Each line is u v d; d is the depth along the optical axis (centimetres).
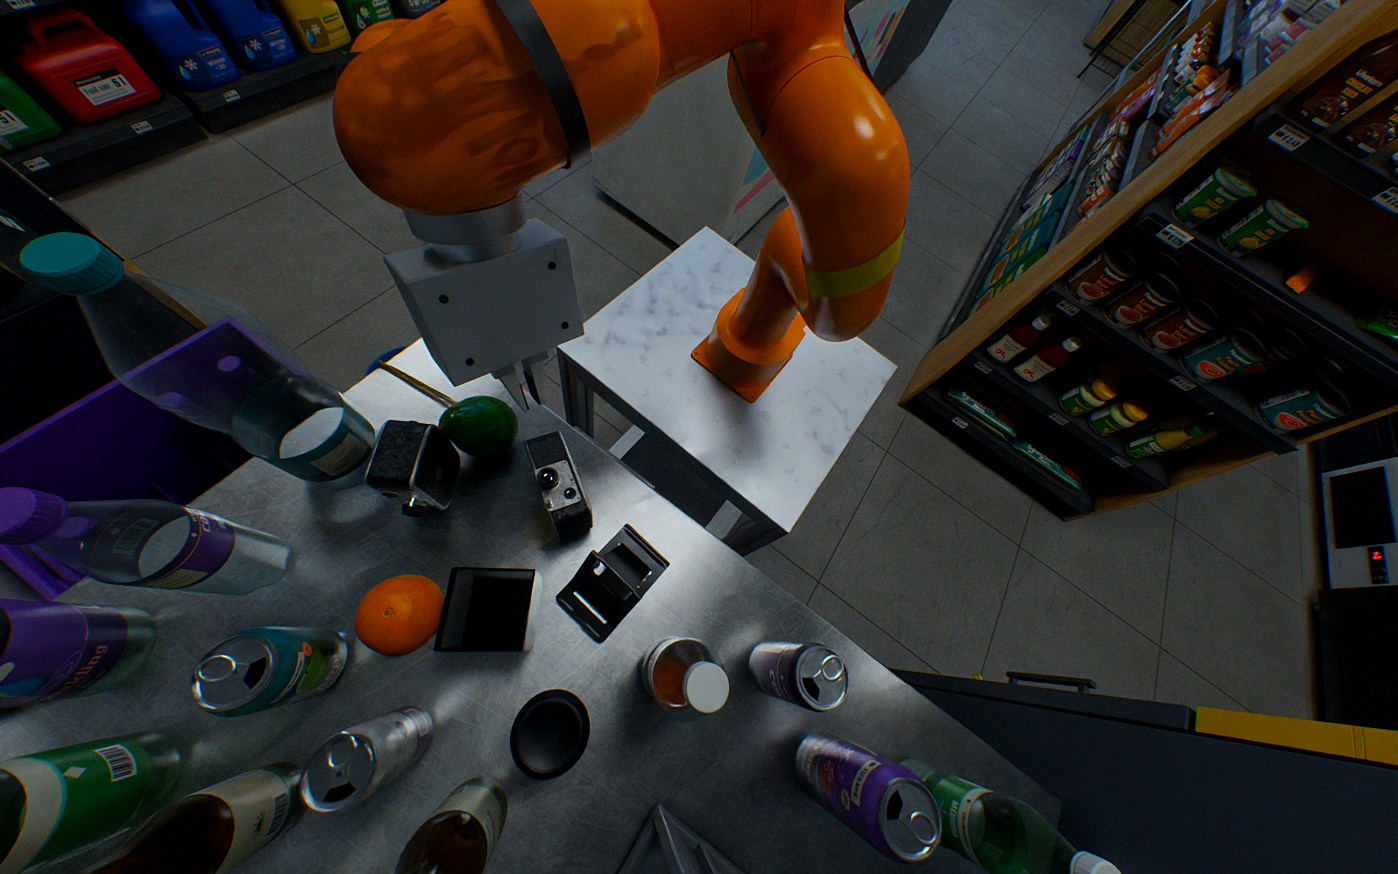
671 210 176.6
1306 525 206.0
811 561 150.0
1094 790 55.4
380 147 21.2
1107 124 217.2
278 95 177.7
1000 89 324.4
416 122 20.9
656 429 66.2
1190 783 48.3
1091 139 210.0
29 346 73.9
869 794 36.9
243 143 170.9
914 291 215.8
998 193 267.0
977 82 321.3
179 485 87.4
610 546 55.4
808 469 67.9
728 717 50.8
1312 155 88.2
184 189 158.0
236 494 49.7
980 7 380.4
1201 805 46.5
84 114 142.0
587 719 39.9
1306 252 111.3
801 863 46.7
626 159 171.4
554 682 48.7
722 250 83.0
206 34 153.5
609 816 45.1
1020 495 179.2
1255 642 173.7
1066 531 176.6
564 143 23.2
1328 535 198.0
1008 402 170.8
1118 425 142.0
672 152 157.4
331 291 153.8
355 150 21.4
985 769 54.2
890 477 169.9
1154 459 149.4
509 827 43.2
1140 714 56.6
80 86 138.2
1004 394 172.7
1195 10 204.5
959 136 284.8
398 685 45.8
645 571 53.8
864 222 30.3
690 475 126.8
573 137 22.6
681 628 53.6
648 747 48.1
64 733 39.6
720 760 49.0
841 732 52.6
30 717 39.6
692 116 143.6
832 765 43.0
